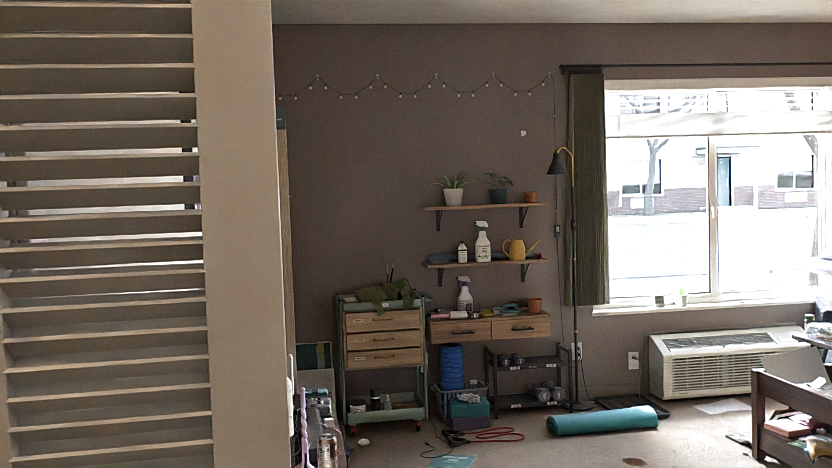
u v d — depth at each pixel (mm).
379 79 4945
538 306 5015
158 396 895
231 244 891
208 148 881
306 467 2510
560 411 5038
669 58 5233
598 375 5275
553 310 5202
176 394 897
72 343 872
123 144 883
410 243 5031
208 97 878
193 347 953
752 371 4075
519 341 5178
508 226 5125
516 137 5101
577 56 5135
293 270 4926
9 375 858
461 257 4913
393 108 4969
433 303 5075
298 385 4849
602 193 5151
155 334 882
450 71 5012
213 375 895
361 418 4621
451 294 5090
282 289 905
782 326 5420
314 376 4871
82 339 868
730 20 5209
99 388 933
